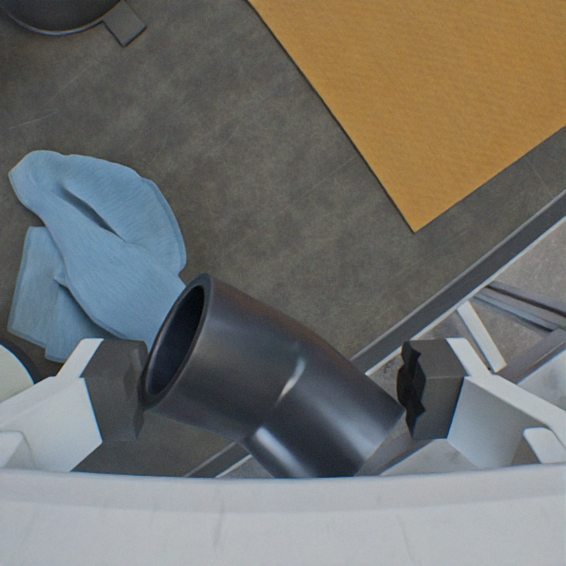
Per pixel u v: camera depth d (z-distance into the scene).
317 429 0.081
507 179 0.289
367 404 0.084
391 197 0.292
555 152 0.284
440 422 0.090
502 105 0.279
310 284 0.305
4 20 0.286
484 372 0.085
